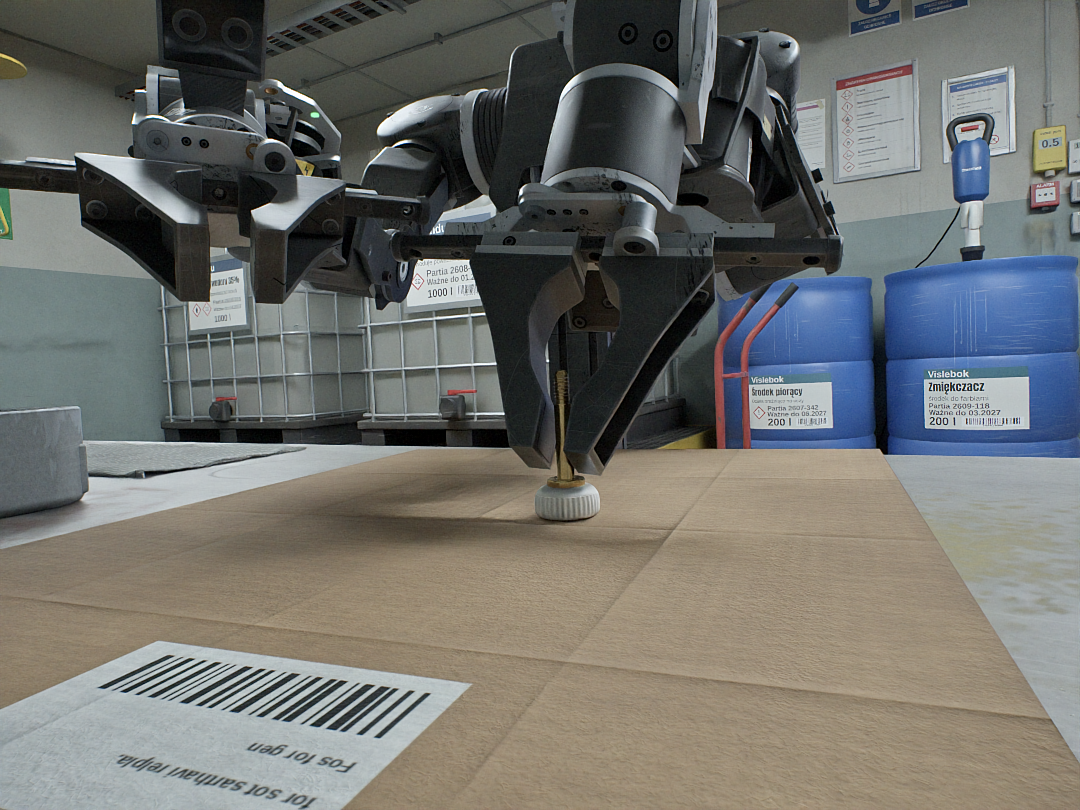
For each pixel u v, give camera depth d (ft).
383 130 2.345
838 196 10.142
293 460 1.682
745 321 8.848
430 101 2.411
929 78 9.499
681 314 0.896
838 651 0.426
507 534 0.766
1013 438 7.474
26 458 1.110
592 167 0.864
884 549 0.639
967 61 9.276
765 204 1.351
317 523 0.872
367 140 14.400
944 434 7.804
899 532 0.695
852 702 0.363
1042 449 7.454
